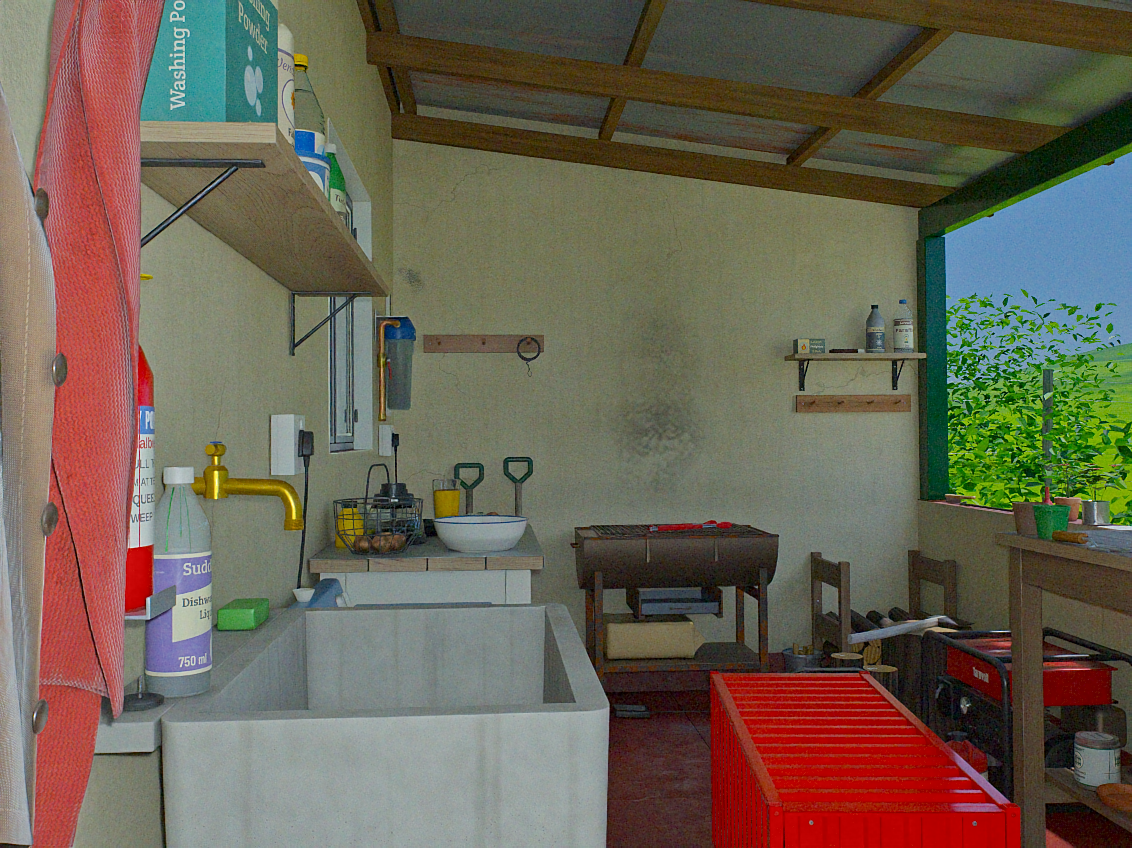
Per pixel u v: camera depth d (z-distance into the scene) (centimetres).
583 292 476.2
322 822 105.9
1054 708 368.6
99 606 79.6
